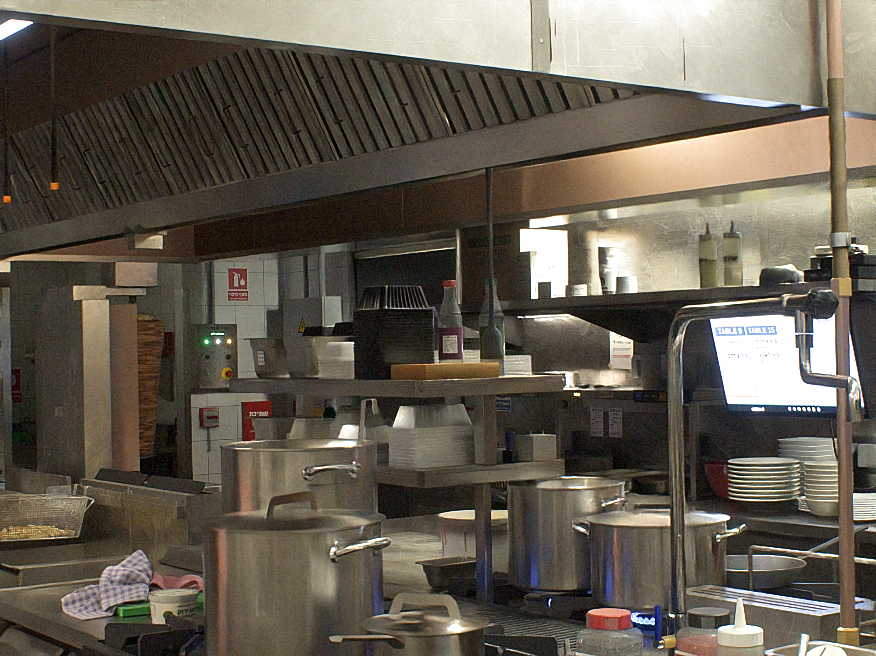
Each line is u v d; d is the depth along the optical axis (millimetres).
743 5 2621
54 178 4252
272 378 4074
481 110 3393
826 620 2780
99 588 3629
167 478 4522
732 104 2828
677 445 2849
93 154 5002
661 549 3151
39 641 3743
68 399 5945
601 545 3232
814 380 2189
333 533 2665
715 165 4415
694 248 6338
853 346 5038
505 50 2300
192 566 4009
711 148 4427
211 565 2715
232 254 6755
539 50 2338
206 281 8818
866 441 5619
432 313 3693
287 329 8847
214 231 6995
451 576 3820
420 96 3533
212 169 4450
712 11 2574
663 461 6503
